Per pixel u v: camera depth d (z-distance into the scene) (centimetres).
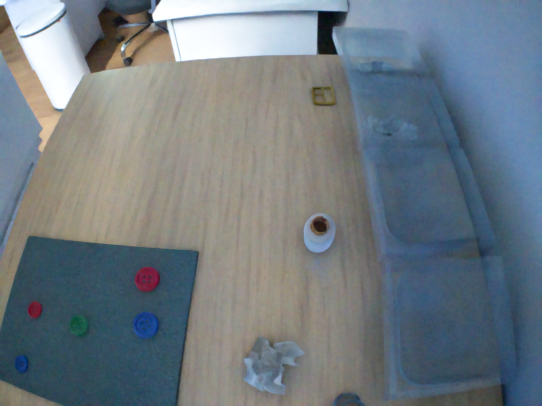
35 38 147.9
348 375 26.8
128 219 36.5
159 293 31.5
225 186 38.2
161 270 32.8
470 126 34.2
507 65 25.2
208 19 103.5
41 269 33.1
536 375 19.9
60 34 156.5
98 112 47.0
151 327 29.4
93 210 37.4
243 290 31.7
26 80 220.1
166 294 31.4
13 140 47.3
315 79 47.6
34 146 54.3
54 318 30.1
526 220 24.4
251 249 33.9
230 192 37.7
